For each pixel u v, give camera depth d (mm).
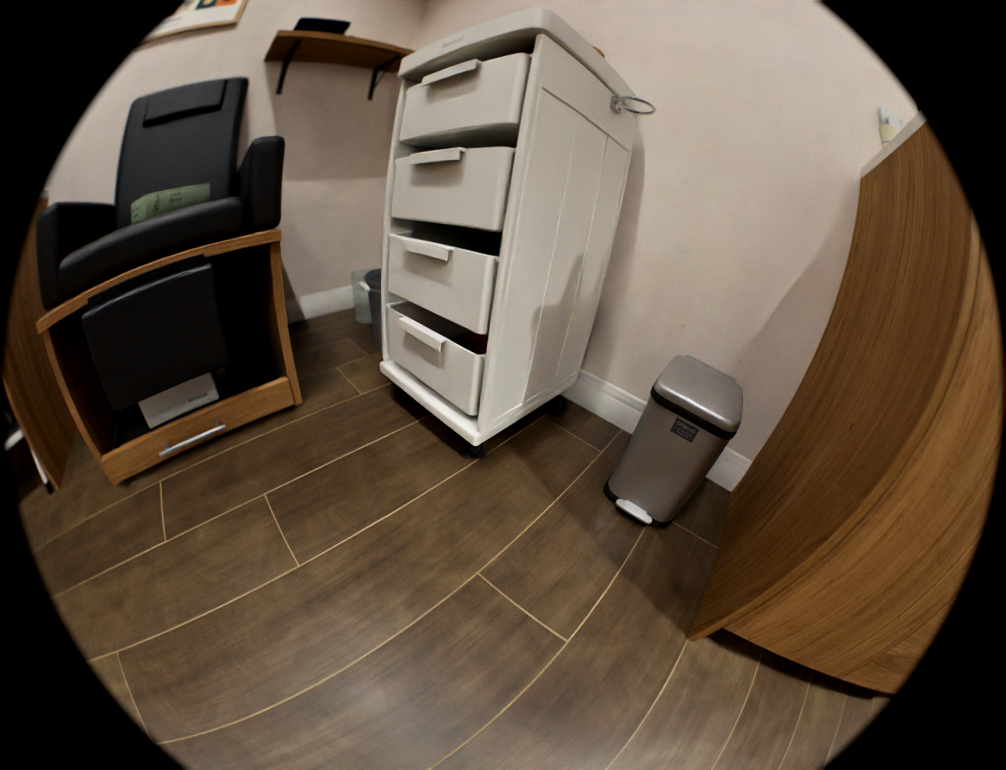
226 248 414
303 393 782
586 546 527
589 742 211
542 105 304
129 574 189
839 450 241
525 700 277
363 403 794
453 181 425
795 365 496
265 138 380
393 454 661
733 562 402
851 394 252
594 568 486
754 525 412
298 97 651
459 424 607
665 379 498
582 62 294
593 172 466
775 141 336
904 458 108
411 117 428
